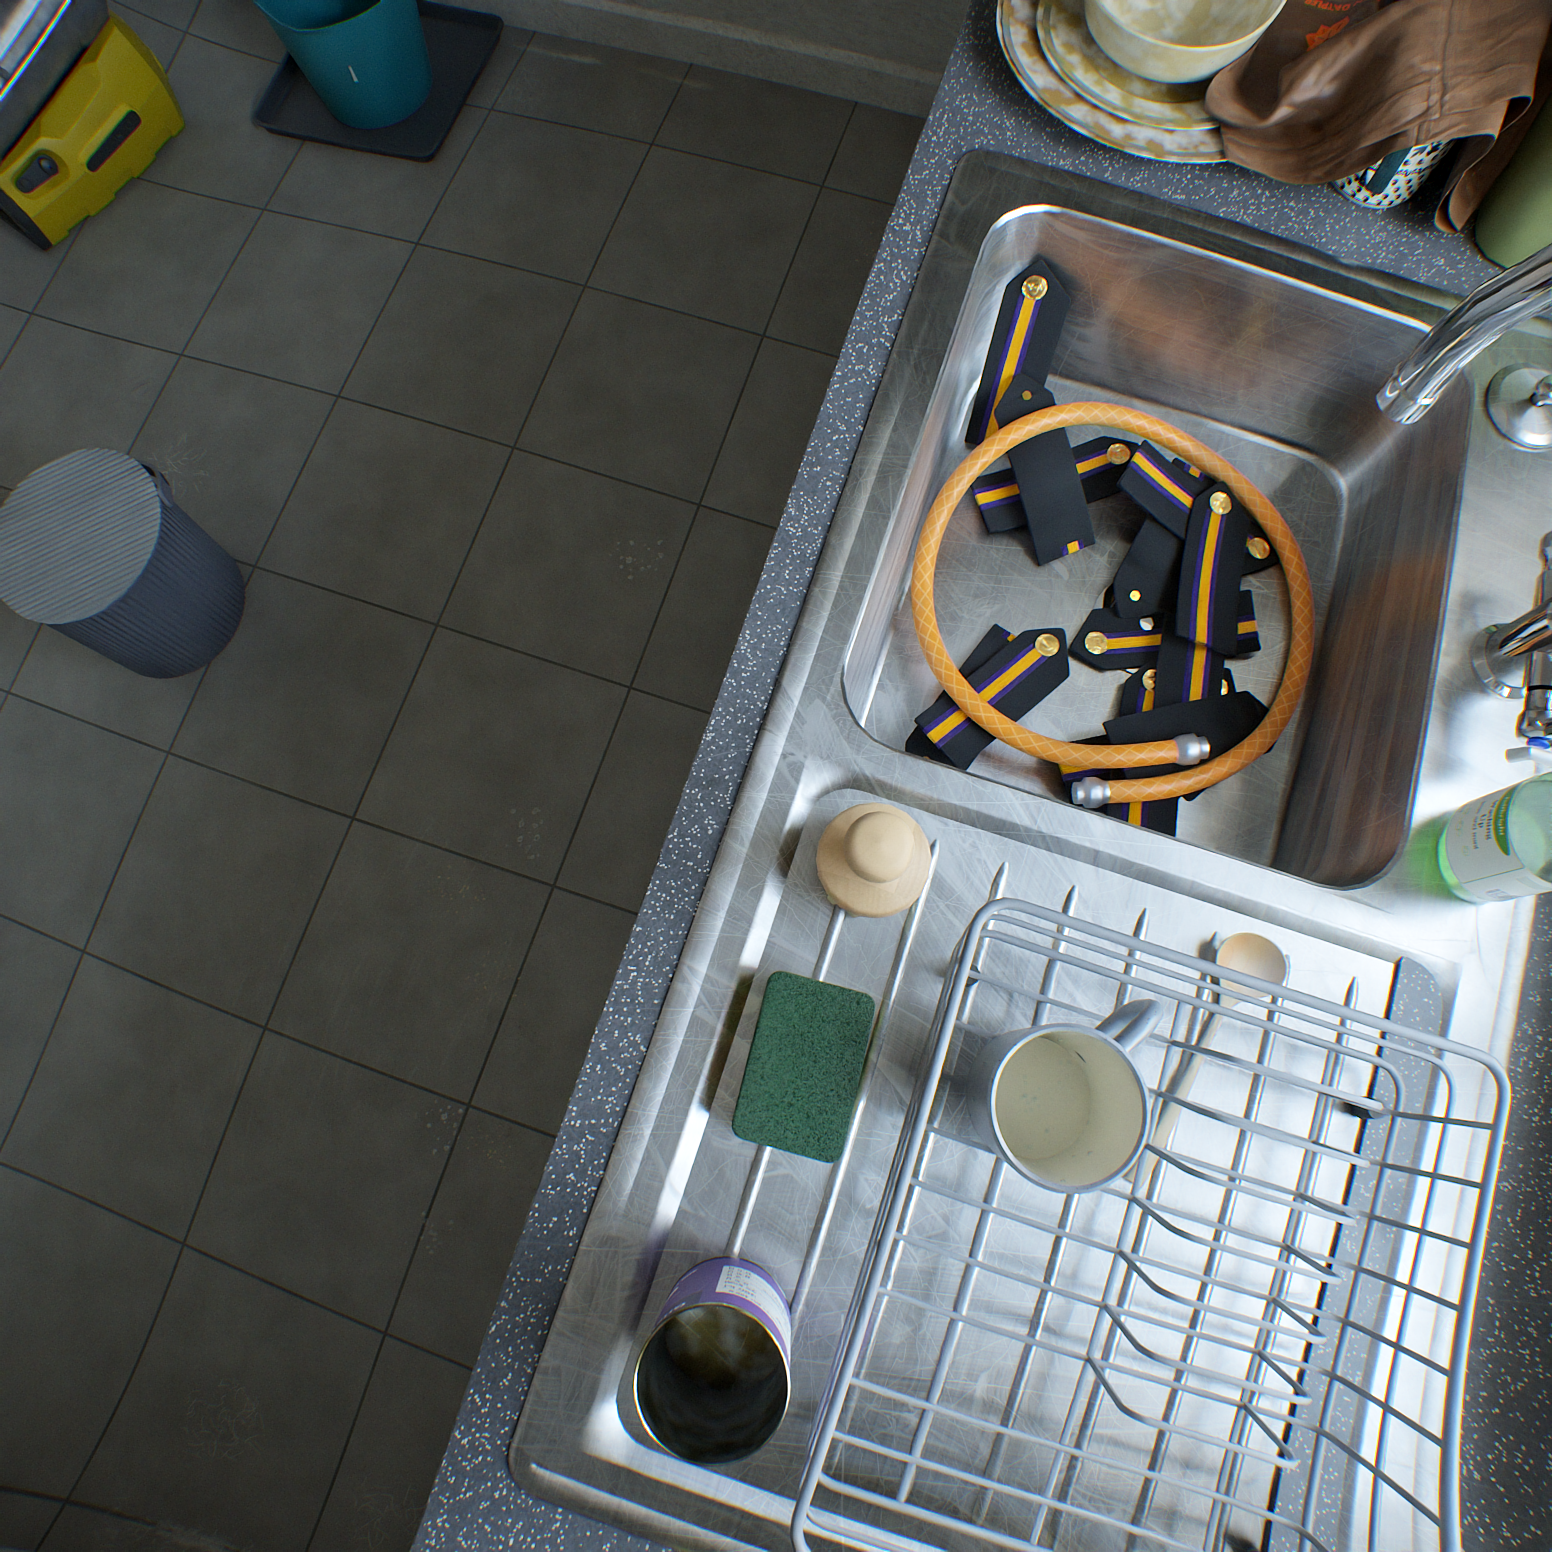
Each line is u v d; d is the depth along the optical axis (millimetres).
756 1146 614
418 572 1687
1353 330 760
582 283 1810
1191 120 752
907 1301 570
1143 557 858
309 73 1777
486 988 1531
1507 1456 565
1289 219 757
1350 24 740
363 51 1722
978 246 749
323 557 1696
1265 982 517
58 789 1612
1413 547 745
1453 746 658
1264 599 866
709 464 1724
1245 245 748
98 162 1791
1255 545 868
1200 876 641
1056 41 774
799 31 1801
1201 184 765
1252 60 765
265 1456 1383
